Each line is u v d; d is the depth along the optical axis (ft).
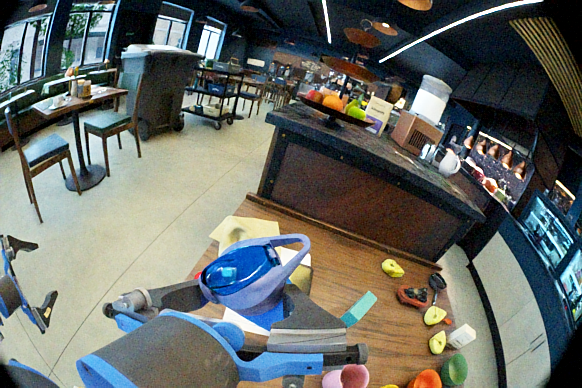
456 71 10.252
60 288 1.807
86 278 2.281
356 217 2.466
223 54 21.550
